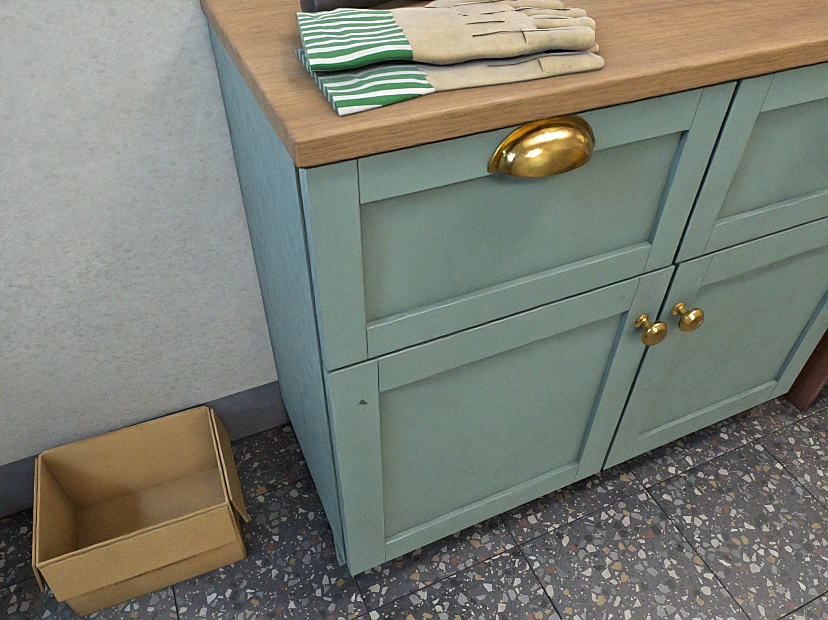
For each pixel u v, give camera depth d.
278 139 0.497
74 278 0.814
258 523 1.022
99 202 0.766
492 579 0.961
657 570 0.976
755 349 0.980
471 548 0.997
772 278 0.859
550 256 0.636
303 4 0.579
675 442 1.151
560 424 0.868
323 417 0.689
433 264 0.575
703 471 1.107
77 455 0.948
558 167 0.514
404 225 0.532
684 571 0.975
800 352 1.041
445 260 0.578
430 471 0.802
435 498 0.852
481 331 0.653
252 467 1.098
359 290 0.546
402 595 0.942
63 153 0.715
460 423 0.761
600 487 1.081
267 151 0.558
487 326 0.652
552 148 0.506
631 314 0.752
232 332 0.978
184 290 0.895
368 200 0.491
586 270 0.662
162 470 1.041
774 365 1.050
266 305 0.925
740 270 0.794
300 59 0.522
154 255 0.841
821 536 1.021
